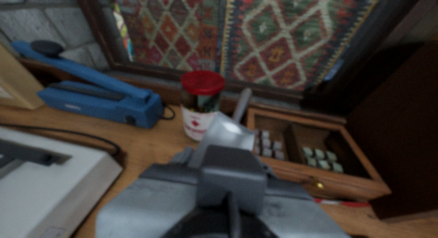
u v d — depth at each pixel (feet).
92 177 0.659
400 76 0.865
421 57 0.783
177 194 0.216
